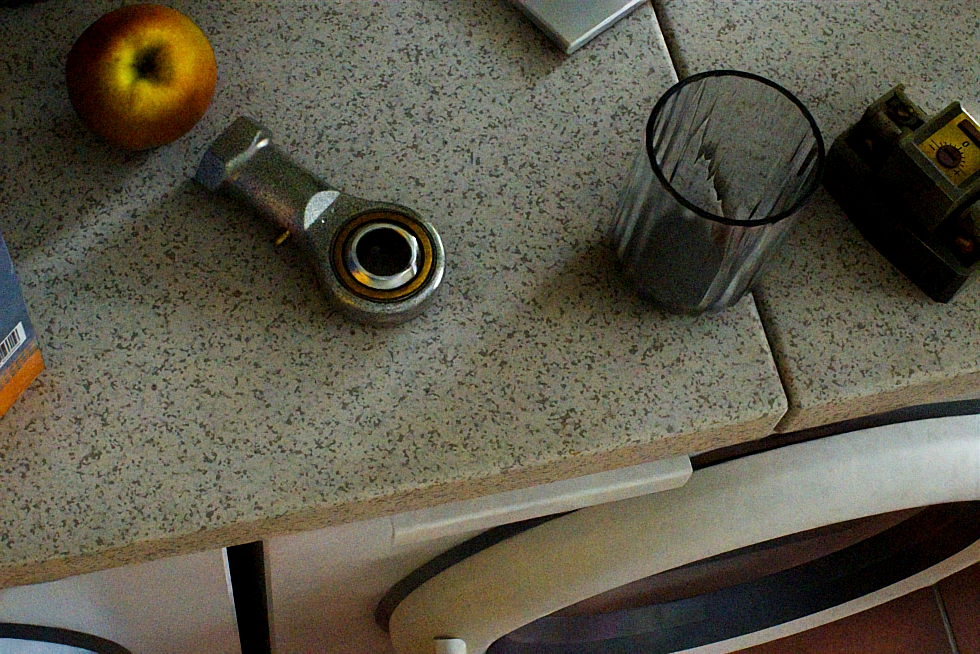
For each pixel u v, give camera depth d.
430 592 1.065
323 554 0.982
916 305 0.757
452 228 0.748
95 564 0.699
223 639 1.121
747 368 0.737
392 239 0.725
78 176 0.739
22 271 0.720
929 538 1.255
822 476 0.978
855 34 0.807
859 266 0.761
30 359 0.684
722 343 0.741
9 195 0.732
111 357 0.710
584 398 0.725
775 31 0.803
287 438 0.705
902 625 1.638
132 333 0.715
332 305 0.722
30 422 0.696
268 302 0.726
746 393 0.733
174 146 0.749
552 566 1.003
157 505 0.689
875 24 0.811
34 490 0.686
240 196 0.725
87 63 0.696
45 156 0.741
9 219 0.728
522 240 0.749
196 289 0.725
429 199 0.752
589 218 0.756
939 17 0.817
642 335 0.738
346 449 0.706
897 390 0.746
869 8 0.814
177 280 0.726
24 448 0.692
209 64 0.716
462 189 0.755
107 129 0.708
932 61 0.806
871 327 0.751
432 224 0.725
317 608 1.099
